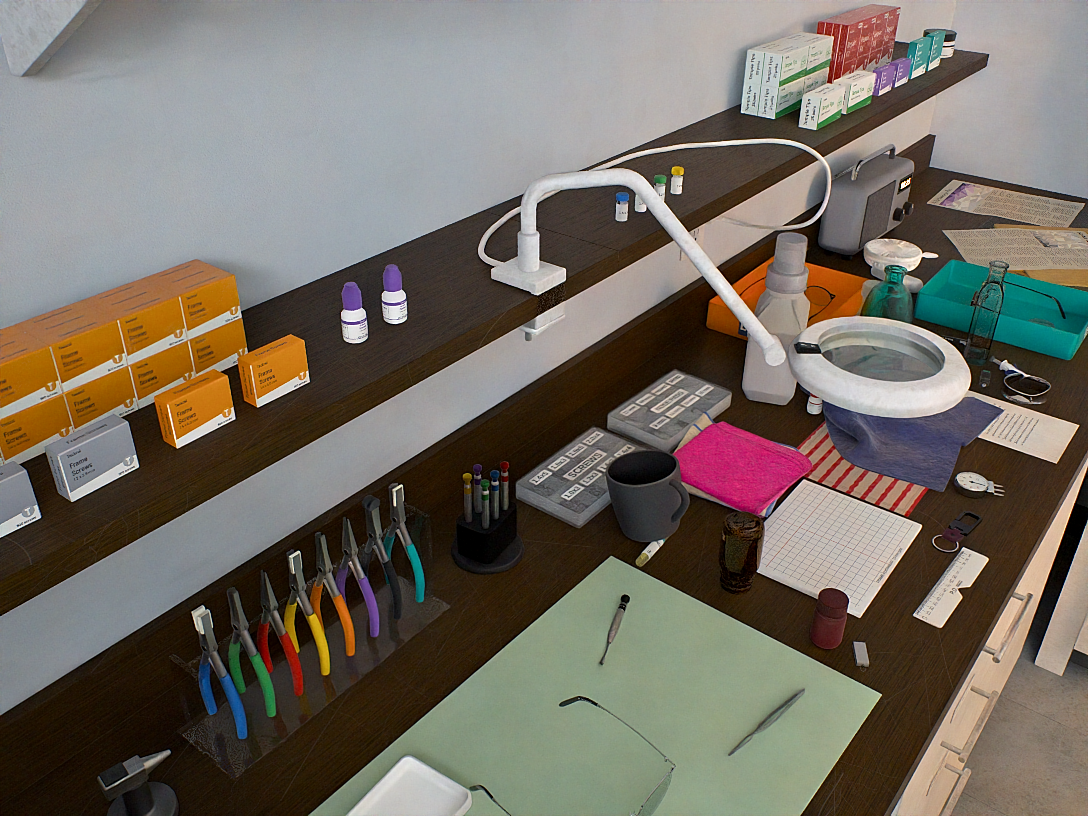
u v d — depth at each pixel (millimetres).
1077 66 2195
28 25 662
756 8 1549
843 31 1647
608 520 1247
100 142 778
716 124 1499
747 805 888
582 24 1214
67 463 668
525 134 1196
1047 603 2423
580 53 1230
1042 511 1268
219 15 823
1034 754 2035
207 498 724
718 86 1534
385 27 969
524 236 973
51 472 712
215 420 759
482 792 898
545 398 1394
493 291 981
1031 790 1960
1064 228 2101
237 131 874
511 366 1336
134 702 972
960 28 2313
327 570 970
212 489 725
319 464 1100
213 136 857
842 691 1003
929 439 1395
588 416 1459
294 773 919
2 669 864
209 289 801
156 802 875
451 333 903
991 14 2260
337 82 944
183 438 740
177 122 825
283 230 952
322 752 940
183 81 817
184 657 1006
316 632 963
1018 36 2244
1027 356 1627
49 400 721
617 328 1533
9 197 736
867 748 947
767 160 1349
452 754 934
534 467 1346
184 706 986
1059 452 1383
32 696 893
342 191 995
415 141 1053
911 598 1128
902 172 1993
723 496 1254
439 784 900
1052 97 2252
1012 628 1284
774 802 891
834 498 1276
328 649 1054
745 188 1269
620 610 1090
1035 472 1343
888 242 1882
